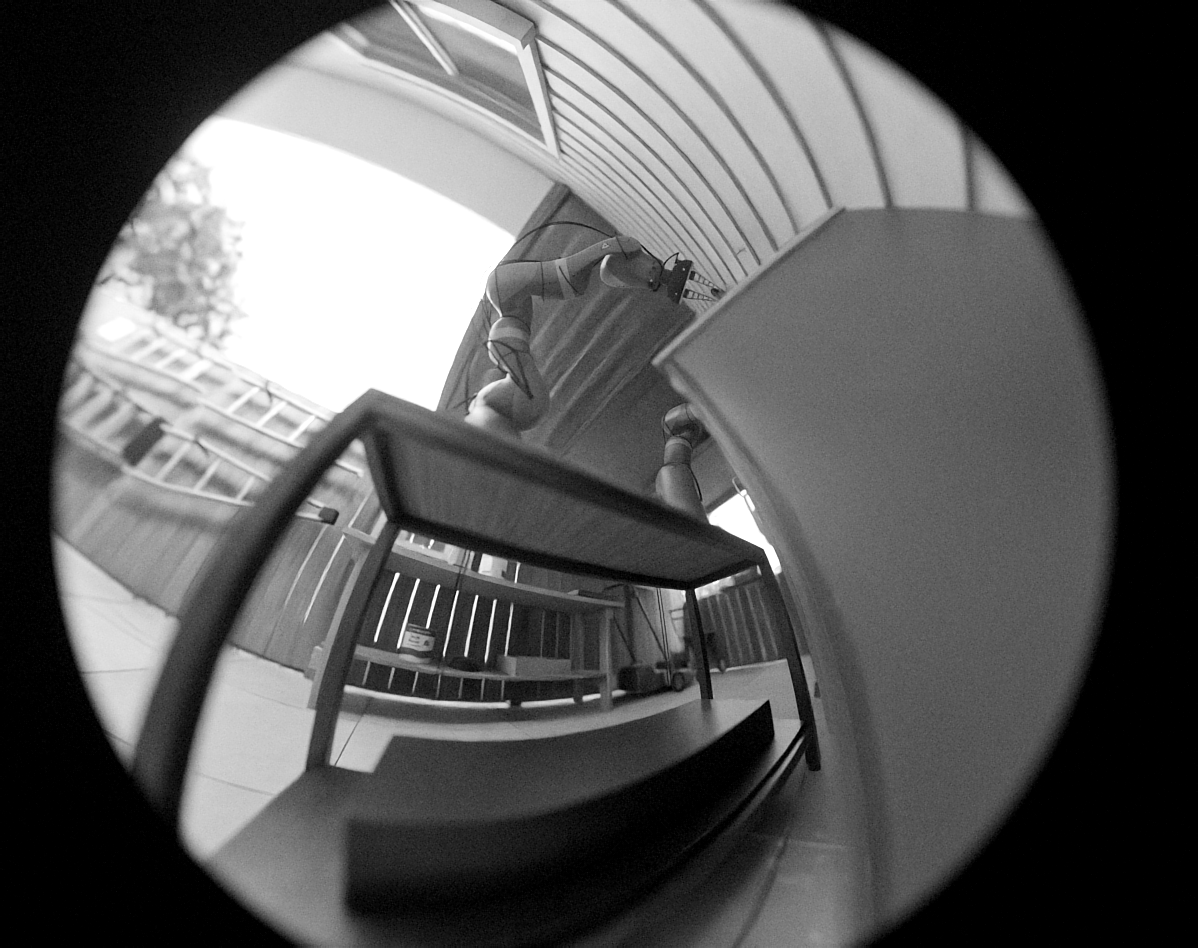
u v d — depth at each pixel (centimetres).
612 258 47.1
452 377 160.4
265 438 79.3
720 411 22.7
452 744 23.0
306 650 61.9
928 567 5.2
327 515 91.7
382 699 73.3
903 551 6.6
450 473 35.1
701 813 15.2
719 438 21.9
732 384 22.3
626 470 266.1
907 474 7.2
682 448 97.3
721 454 256.3
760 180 16.5
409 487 38.0
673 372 33.4
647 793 16.6
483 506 42.9
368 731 41.6
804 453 13.8
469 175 66.1
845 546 9.6
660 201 45.3
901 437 7.7
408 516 46.0
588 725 90.3
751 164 14.5
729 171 19.3
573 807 13.3
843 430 11.4
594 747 28.0
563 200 83.7
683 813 15.5
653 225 65.5
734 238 38.4
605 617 157.2
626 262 46.9
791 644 45.1
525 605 165.3
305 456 13.9
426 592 124.7
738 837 10.3
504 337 55.3
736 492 305.4
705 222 40.9
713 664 232.8
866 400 10.1
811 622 9.8
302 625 66.5
